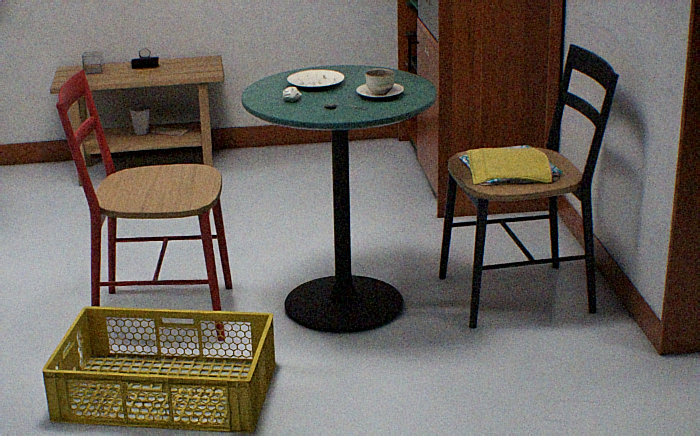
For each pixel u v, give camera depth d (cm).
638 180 370.9
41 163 542.2
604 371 354.9
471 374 357.5
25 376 369.4
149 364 372.5
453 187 398.5
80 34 519.0
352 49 530.1
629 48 368.5
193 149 545.1
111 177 392.4
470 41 433.5
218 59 517.1
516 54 436.7
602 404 338.8
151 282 377.6
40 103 531.4
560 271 416.8
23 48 519.9
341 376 360.3
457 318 389.5
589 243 376.9
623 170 384.1
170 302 410.0
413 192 488.5
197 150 545.5
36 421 345.8
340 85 375.1
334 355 371.9
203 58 519.8
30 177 526.7
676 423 327.9
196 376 363.1
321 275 423.1
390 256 434.5
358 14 523.3
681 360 358.2
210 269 373.9
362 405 345.1
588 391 345.4
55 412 344.4
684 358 359.2
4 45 518.7
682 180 336.2
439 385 352.8
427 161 476.0
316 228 460.4
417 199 481.6
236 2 517.5
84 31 518.5
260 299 408.7
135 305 409.3
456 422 334.6
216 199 372.2
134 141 513.7
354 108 353.5
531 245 437.3
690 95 325.0
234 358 370.6
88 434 338.3
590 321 383.2
